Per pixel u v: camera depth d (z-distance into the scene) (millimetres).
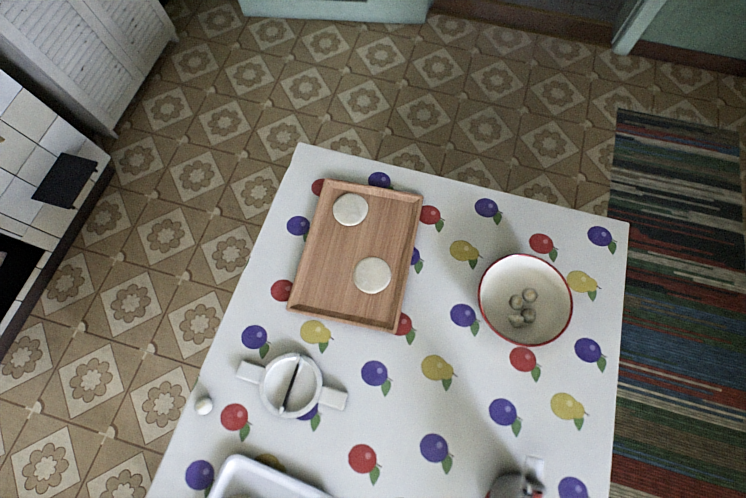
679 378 1415
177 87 1890
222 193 1689
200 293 1536
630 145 1760
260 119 1823
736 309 1501
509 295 757
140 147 1772
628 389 1402
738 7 1626
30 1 1295
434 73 1914
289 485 646
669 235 1608
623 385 1407
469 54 1955
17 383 1422
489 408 690
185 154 1758
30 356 1455
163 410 1389
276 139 1784
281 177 1715
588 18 2034
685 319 1489
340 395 688
